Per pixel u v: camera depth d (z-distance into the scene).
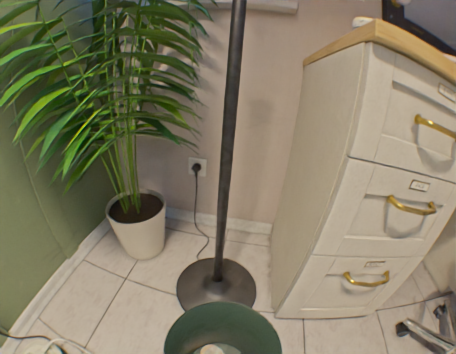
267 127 0.724
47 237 0.481
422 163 0.227
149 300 0.558
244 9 0.266
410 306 0.475
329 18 0.494
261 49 0.599
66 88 0.340
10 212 0.333
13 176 0.343
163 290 0.605
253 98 0.685
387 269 0.340
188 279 0.632
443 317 0.356
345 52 0.255
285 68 0.615
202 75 0.674
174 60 0.362
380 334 0.412
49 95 0.277
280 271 0.557
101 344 0.372
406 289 0.557
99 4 0.383
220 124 0.749
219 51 0.624
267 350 0.299
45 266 0.457
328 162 0.332
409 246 0.302
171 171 0.880
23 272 0.356
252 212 0.906
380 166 0.248
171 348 0.272
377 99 0.208
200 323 0.363
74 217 0.623
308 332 0.479
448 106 0.173
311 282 0.384
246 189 0.857
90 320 0.431
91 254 0.679
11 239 0.329
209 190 0.891
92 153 0.483
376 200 0.280
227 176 0.414
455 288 0.386
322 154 0.369
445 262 0.507
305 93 0.550
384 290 0.377
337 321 0.501
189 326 0.340
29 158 0.392
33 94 0.357
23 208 0.384
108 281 0.588
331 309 0.437
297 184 0.552
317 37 0.539
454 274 0.424
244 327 0.368
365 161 0.254
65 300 0.459
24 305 0.324
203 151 0.811
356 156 0.250
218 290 0.580
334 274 0.364
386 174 0.251
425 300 0.473
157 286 0.615
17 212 0.360
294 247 0.466
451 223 0.531
